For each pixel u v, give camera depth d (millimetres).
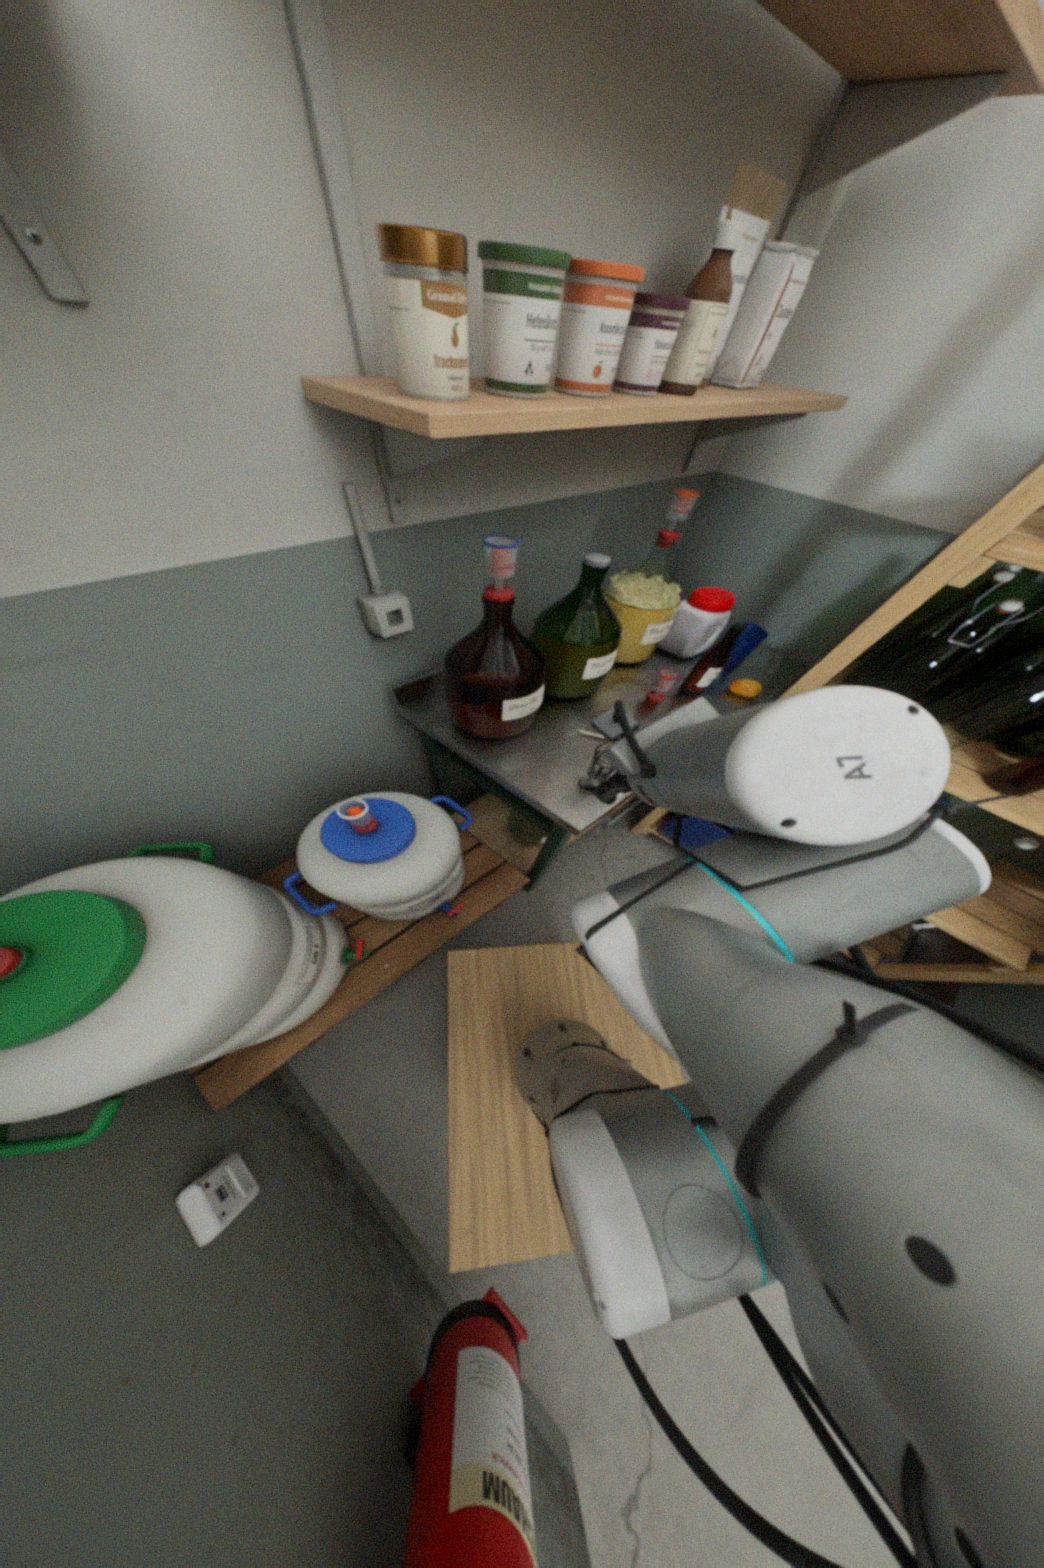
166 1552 345
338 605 606
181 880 550
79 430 335
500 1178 517
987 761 791
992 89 438
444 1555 386
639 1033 633
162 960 474
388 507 537
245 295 334
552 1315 856
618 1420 782
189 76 256
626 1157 259
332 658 675
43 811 568
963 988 1140
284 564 514
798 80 456
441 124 329
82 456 346
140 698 532
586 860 1564
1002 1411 72
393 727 934
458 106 327
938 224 573
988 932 971
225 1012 500
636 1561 695
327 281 356
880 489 790
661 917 206
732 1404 804
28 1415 350
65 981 412
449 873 797
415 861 719
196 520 426
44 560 380
